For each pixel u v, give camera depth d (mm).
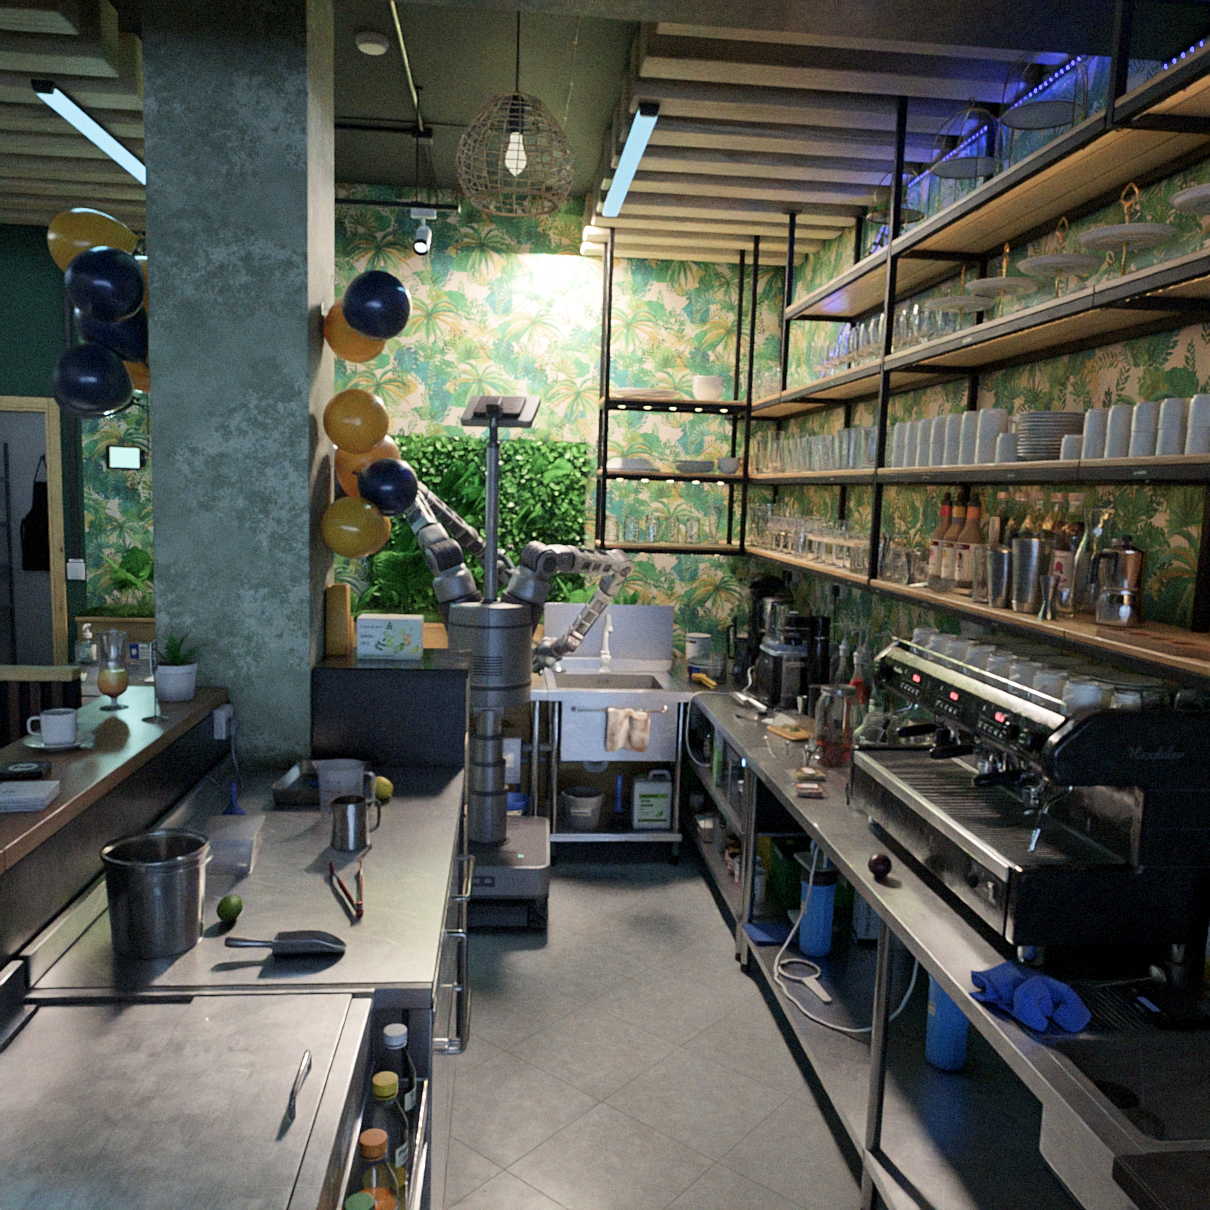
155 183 2858
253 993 1739
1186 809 1984
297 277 2926
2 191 4369
